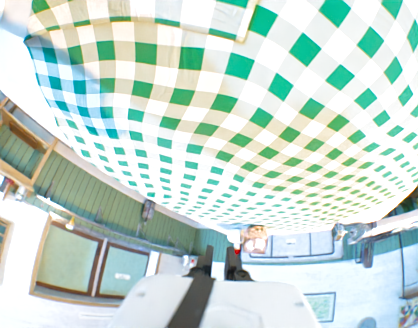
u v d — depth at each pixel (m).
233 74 0.141
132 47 0.126
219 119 0.191
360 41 0.081
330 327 1.434
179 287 0.077
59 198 1.651
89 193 2.040
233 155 0.246
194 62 0.136
